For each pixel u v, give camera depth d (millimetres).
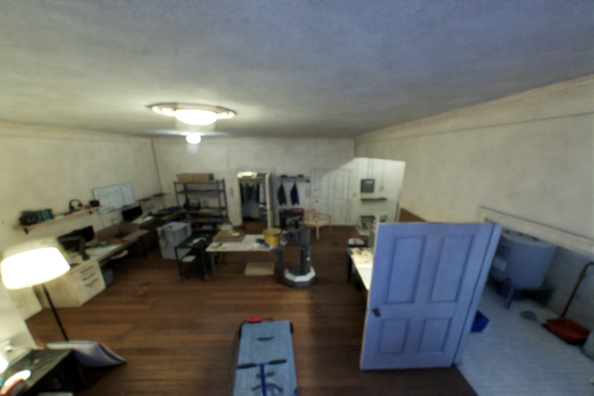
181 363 2158
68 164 3420
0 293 1679
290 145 5465
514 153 1494
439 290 1831
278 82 1104
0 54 784
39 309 2852
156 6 525
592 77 989
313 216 5758
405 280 1788
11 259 1892
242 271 3810
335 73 977
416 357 2058
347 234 5504
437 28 619
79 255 3213
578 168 1156
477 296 1912
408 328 1946
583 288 2561
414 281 1803
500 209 1599
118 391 1906
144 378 2015
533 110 1347
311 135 4791
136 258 4275
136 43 705
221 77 1029
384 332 1956
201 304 2989
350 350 2298
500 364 2146
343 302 3028
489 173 1689
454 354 2125
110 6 525
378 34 651
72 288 2837
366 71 952
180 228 4120
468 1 508
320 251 4570
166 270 3843
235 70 940
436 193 2329
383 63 866
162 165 5570
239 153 5506
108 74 988
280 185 5702
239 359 2051
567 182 1203
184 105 1590
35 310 2810
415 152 2735
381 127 3190
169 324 2644
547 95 1219
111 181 4213
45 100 1491
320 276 3657
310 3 514
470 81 1090
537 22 591
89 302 3030
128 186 4625
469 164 1883
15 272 1768
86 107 1729
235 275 3688
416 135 2698
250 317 2755
